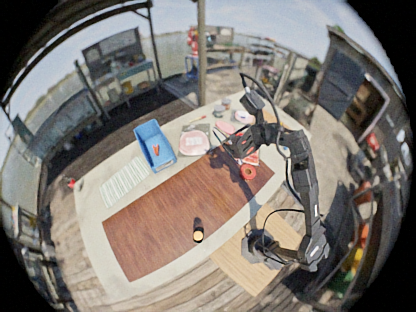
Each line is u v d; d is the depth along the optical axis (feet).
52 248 2.132
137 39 5.938
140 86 7.908
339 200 3.939
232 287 2.716
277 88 6.689
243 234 1.930
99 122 7.003
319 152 5.741
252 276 1.461
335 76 5.687
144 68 6.792
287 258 0.914
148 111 7.782
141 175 2.071
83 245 3.070
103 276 1.006
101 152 5.931
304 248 0.594
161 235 1.534
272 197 4.514
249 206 1.765
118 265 1.191
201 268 3.188
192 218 1.685
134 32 5.340
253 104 0.730
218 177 2.043
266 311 1.818
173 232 1.567
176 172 2.112
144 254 1.353
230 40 10.690
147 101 8.569
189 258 1.368
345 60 3.654
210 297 2.519
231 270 1.570
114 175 2.061
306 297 1.455
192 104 8.099
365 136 5.136
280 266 1.374
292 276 2.557
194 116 2.930
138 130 2.228
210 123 2.780
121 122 7.315
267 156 2.268
